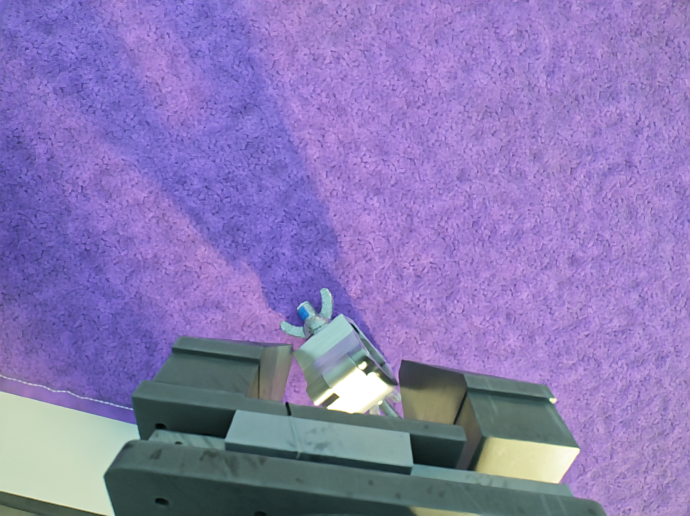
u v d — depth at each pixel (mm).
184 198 199
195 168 197
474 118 203
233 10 188
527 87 202
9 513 249
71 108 190
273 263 207
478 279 215
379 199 206
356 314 214
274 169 200
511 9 196
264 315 211
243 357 98
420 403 143
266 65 193
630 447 237
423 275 213
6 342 204
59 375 208
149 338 208
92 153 193
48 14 183
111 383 211
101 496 224
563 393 229
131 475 67
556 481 93
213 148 197
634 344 227
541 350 224
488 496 70
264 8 189
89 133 192
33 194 194
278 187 201
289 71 194
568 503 71
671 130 210
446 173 206
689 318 227
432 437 81
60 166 193
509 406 96
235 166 198
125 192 197
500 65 200
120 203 197
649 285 222
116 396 212
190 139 195
